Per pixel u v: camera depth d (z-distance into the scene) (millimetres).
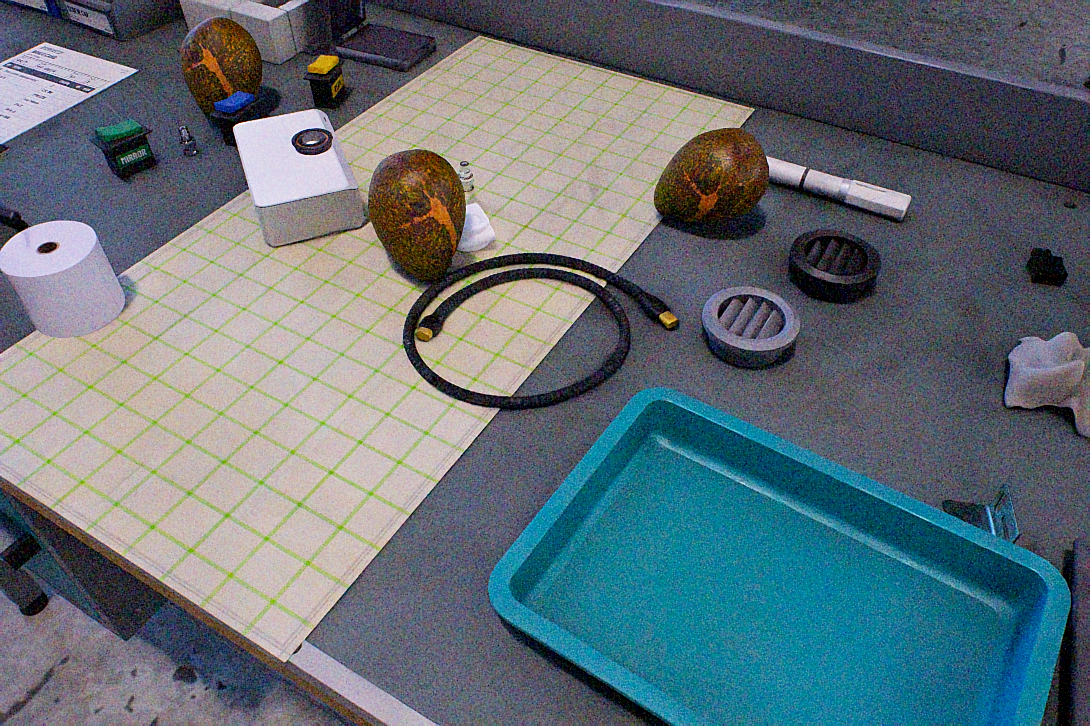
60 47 942
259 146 714
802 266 630
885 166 771
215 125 824
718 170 645
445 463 527
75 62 916
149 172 764
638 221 709
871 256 637
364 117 832
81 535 522
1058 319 624
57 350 599
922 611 453
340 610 458
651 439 534
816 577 467
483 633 448
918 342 606
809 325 619
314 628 450
